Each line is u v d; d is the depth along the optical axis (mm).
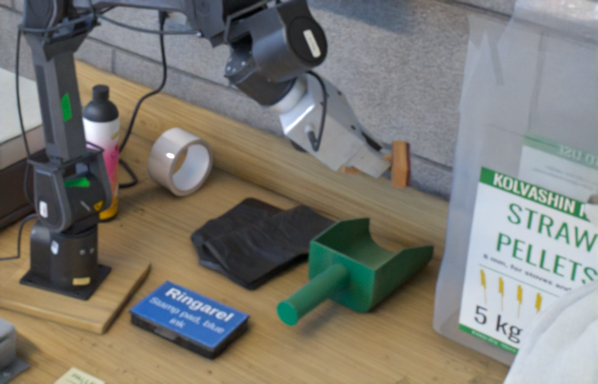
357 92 1775
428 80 1693
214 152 1921
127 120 2027
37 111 1763
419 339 1535
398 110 1738
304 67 1193
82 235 1550
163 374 1450
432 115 1704
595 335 1170
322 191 1804
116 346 1496
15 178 1719
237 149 1889
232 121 1891
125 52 2056
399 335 1541
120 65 2072
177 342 1499
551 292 1411
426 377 1465
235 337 1513
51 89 1501
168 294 1568
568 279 1392
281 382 1445
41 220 1552
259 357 1487
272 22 1199
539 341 1213
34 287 1580
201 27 1257
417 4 1671
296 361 1483
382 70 1737
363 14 1731
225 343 1492
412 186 1758
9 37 2236
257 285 1619
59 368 1452
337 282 1555
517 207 1409
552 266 1400
